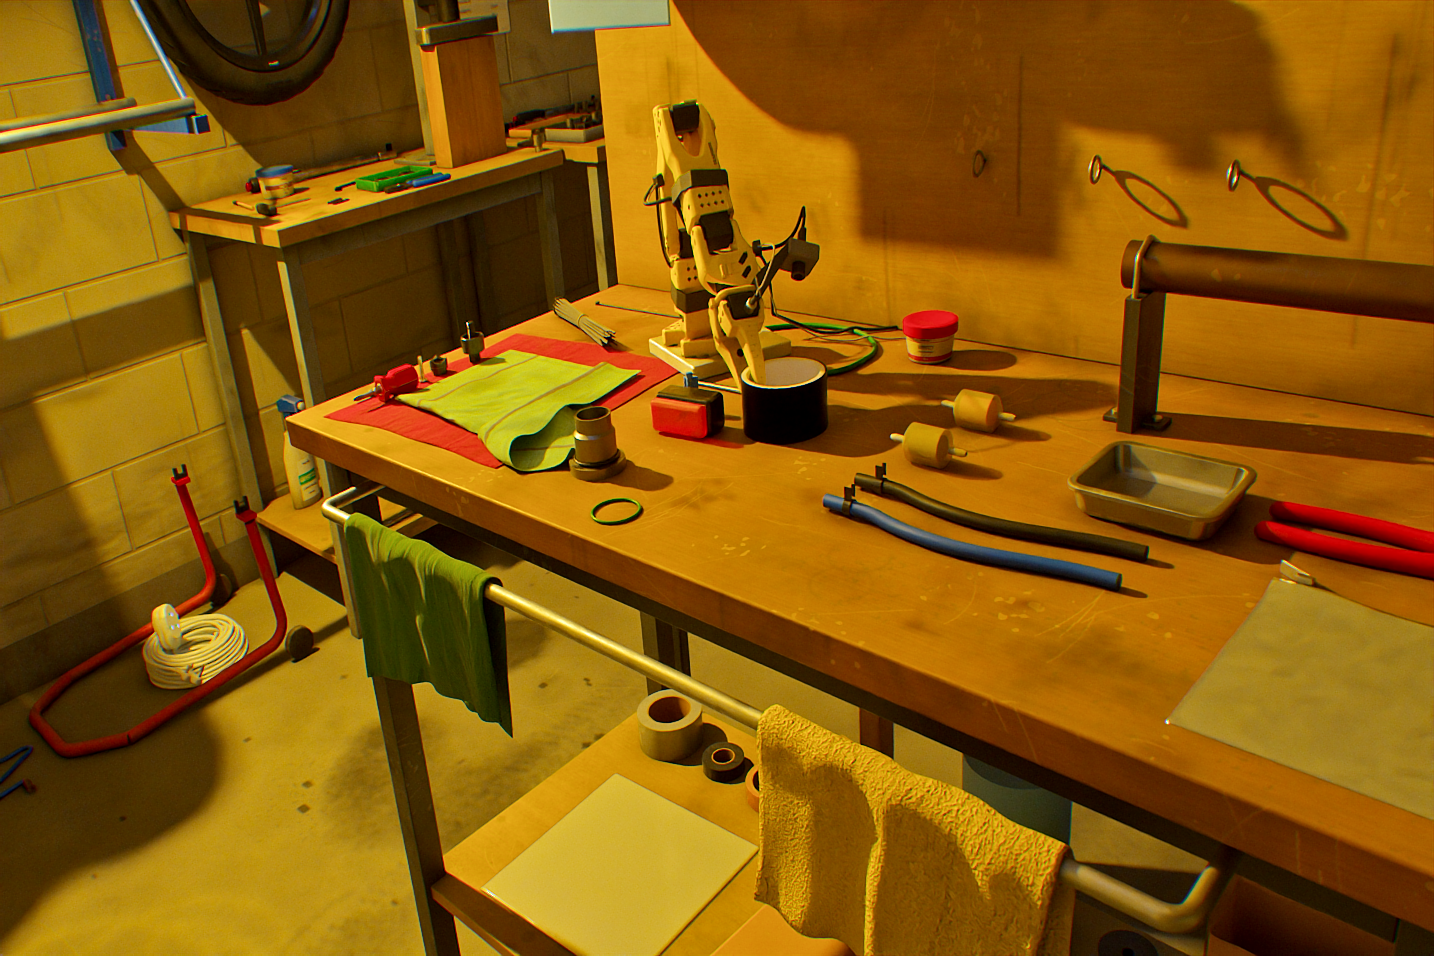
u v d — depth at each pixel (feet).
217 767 8.324
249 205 9.267
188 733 8.754
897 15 4.301
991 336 4.434
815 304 5.007
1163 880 6.356
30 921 7.130
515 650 9.251
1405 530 2.819
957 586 2.920
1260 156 3.564
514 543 3.978
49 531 9.447
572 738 8.131
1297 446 3.386
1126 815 2.516
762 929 5.017
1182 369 3.943
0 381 8.960
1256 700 2.384
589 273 13.247
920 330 4.278
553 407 4.194
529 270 12.594
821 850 2.782
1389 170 3.332
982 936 2.463
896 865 2.595
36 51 8.698
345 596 9.617
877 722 6.351
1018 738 2.480
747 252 4.083
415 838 5.372
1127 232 3.933
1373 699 2.344
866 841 2.676
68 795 8.237
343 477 4.741
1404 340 3.437
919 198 4.474
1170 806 2.262
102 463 9.651
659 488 3.650
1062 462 3.475
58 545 9.521
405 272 11.446
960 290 4.470
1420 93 3.222
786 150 4.863
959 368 4.270
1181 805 2.243
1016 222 4.214
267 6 9.916
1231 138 3.607
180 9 8.971
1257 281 3.223
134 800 8.093
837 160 4.694
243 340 10.348
